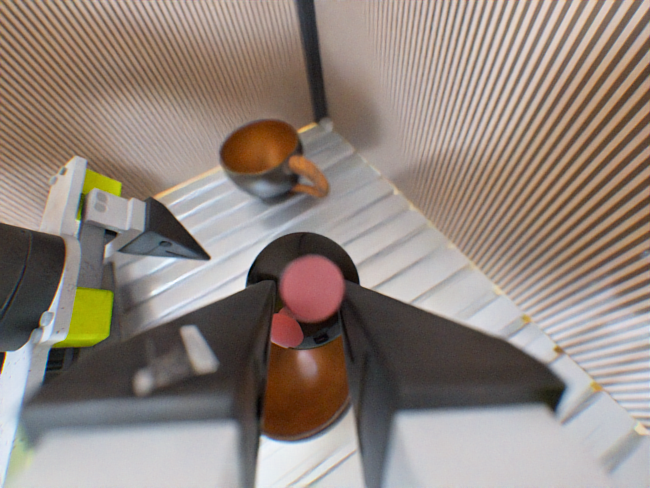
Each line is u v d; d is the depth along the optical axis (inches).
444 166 11.93
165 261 15.73
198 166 18.81
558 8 6.18
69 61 12.16
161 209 7.22
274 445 10.82
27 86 12.05
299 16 15.23
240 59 15.48
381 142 15.51
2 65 11.28
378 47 11.97
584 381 10.38
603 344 9.29
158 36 13.06
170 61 13.96
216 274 14.86
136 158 16.43
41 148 13.83
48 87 12.41
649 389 8.63
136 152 16.19
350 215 16.24
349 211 16.13
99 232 6.00
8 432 3.88
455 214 12.85
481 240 12.14
